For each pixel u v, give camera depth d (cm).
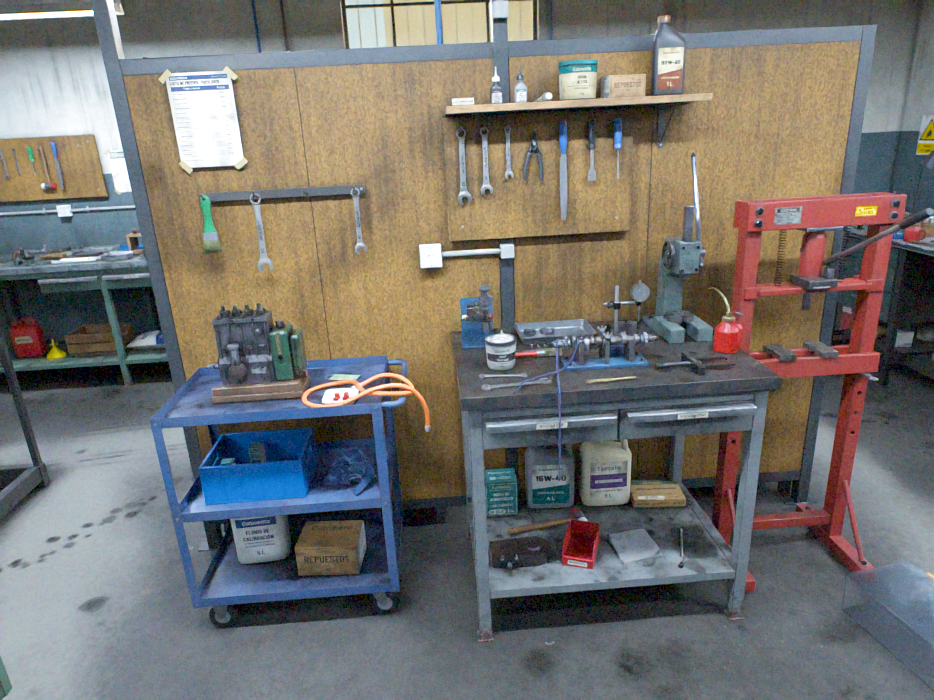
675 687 191.6
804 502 278.1
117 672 207.6
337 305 236.6
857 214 204.6
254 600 217.0
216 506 213.5
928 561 238.9
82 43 441.0
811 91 222.1
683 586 232.7
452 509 287.3
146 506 302.4
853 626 210.7
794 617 215.7
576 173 222.6
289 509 206.4
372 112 215.6
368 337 241.4
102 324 483.0
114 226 482.1
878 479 293.3
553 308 242.2
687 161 227.3
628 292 241.9
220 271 229.9
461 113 205.9
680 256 212.6
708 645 206.2
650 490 251.4
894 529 258.0
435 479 263.1
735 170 229.4
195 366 240.9
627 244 235.8
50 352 459.6
